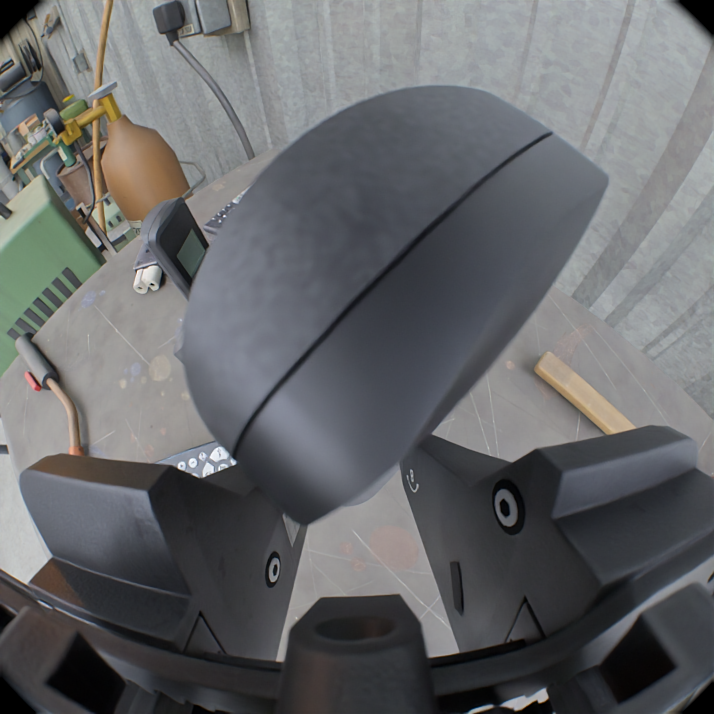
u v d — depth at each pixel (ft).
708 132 0.405
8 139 2.937
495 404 0.912
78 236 1.434
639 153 0.679
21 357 1.057
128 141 1.498
